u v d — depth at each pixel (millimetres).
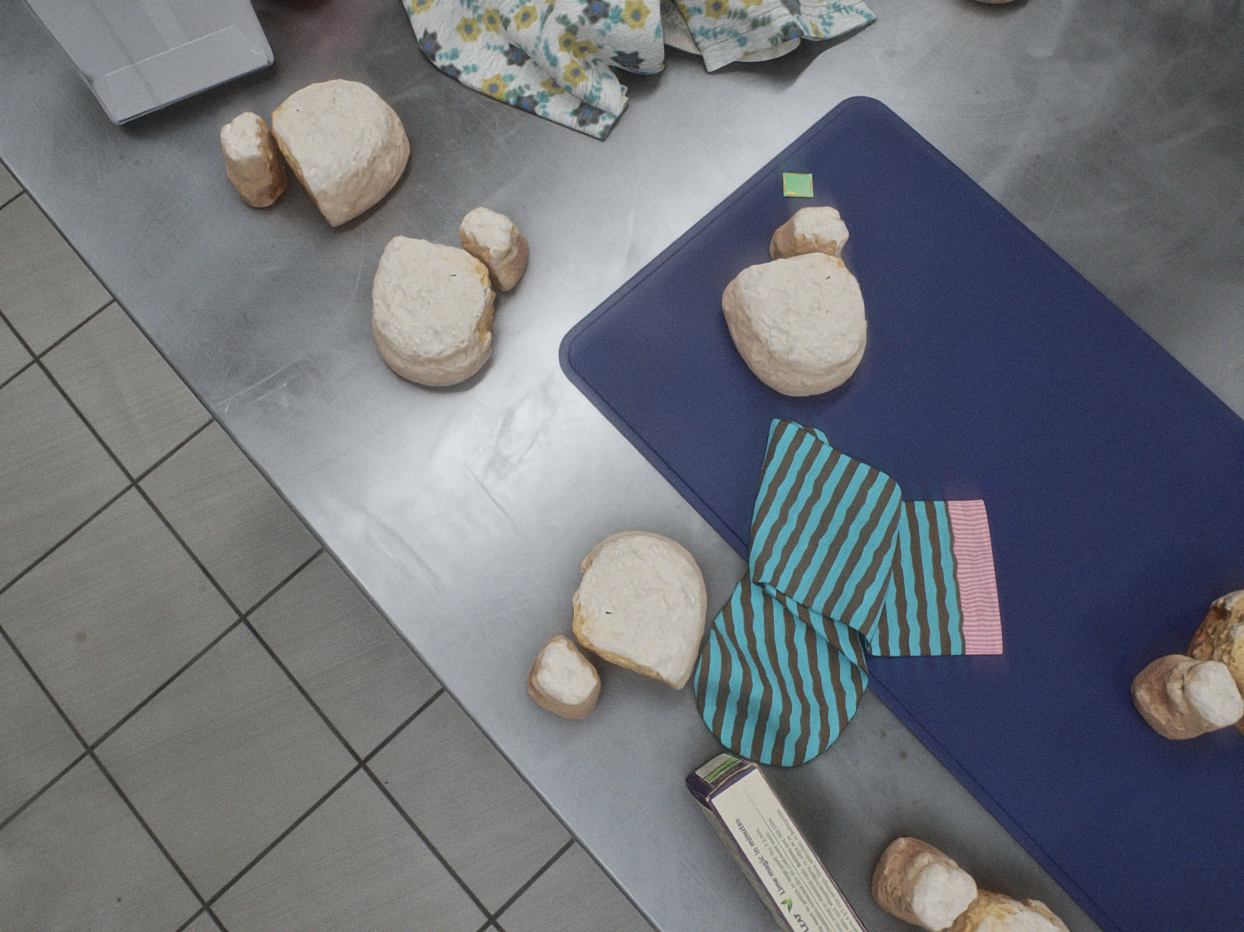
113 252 483
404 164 492
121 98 483
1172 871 408
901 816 414
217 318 474
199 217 490
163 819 1237
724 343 474
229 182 496
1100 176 509
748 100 517
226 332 472
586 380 467
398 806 1251
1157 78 528
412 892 1220
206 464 1375
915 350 476
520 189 498
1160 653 435
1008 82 525
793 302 432
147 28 460
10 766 1250
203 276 480
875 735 424
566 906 1220
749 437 461
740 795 347
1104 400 470
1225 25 541
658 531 448
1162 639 437
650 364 470
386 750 1269
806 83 521
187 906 1208
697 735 422
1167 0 545
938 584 440
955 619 436
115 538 1342
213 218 490
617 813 412
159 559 1335
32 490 1358
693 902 403
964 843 412
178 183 495
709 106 515
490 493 451
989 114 518
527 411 463
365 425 460
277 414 460
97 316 1437
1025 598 441
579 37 481
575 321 477
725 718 422
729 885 405
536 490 452
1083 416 468
